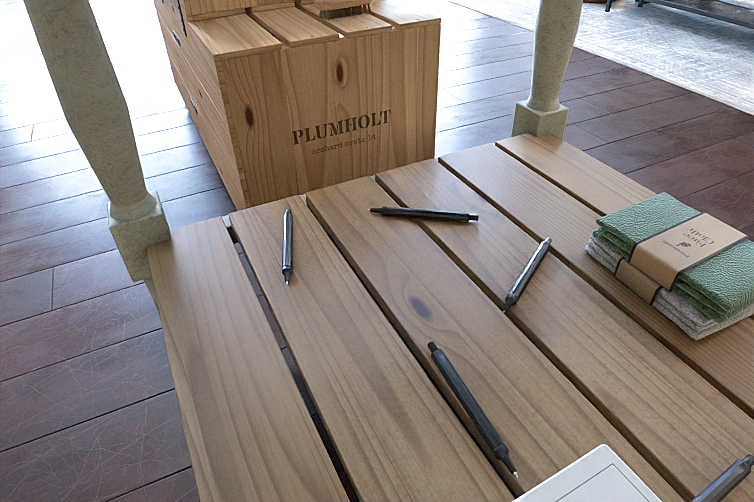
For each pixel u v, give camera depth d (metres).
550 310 0.469
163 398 0.672
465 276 0.510
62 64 0.432
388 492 0.338
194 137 1.306
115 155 0.496
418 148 0.903
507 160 0.697
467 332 0.450
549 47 0.681
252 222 0.594
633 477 0.260
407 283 0.503
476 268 0.519
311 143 0.800
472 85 1.547
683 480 0.337
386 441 0.368
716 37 1.916
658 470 0.353
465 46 1.864
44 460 0.602
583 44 1.848
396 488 0.340
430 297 0.487
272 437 0.373
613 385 0.401
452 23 2.125
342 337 0.449
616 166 1.135
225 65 0.673
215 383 0.413
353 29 0.734
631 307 0.469
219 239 0.569
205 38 0.721
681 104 1.409
